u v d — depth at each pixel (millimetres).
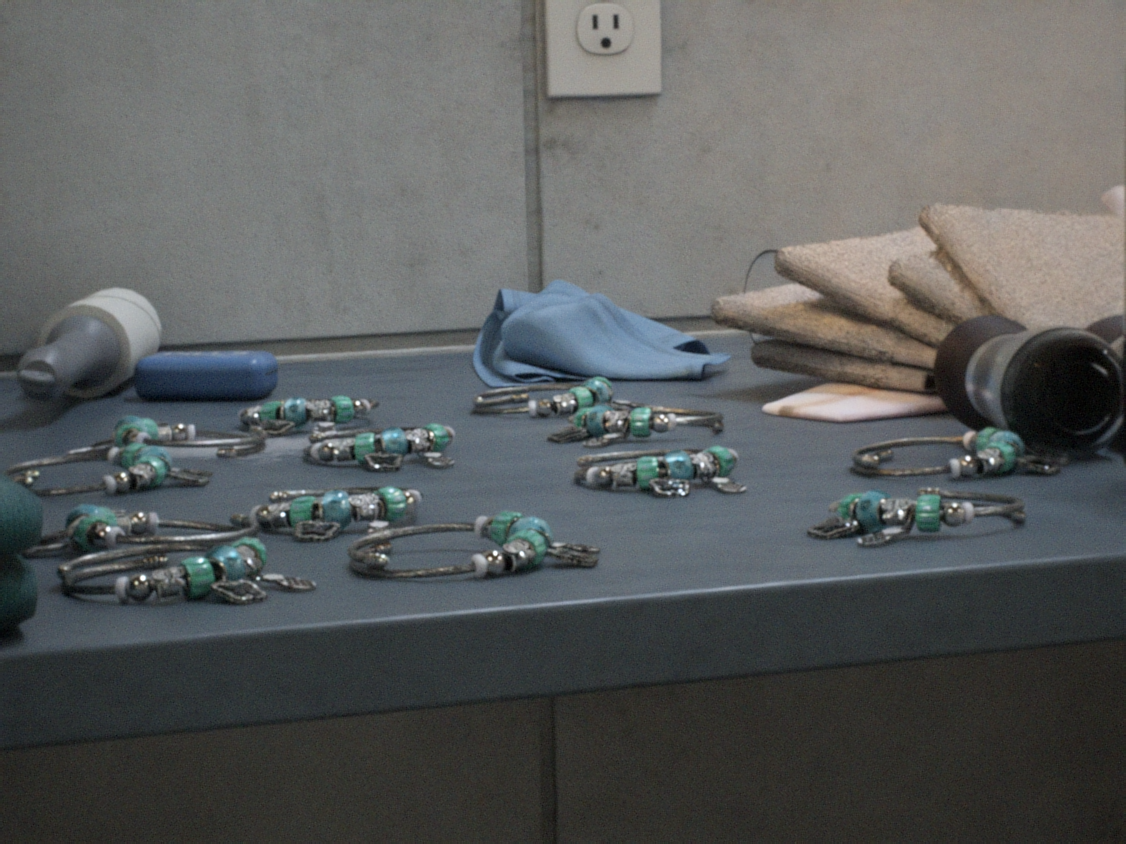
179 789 1639
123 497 1135
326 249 1631
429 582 936
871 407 1318
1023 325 1275
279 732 1654
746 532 1017
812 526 1008
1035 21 1758
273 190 1618
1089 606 956
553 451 1236
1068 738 1822
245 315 1620
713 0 1690
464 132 1650
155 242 1599
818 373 1397
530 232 1673
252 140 1611
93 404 1449
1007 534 999
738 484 1113
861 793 1779
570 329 1504
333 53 1620
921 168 1745
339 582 940
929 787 1794
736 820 1753
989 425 1239
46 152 1575
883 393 1347
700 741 1740
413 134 1640
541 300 1537
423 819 1688
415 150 1642
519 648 893
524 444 1260
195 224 1606
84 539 993
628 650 905
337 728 1665
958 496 1052
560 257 1677
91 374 1456
